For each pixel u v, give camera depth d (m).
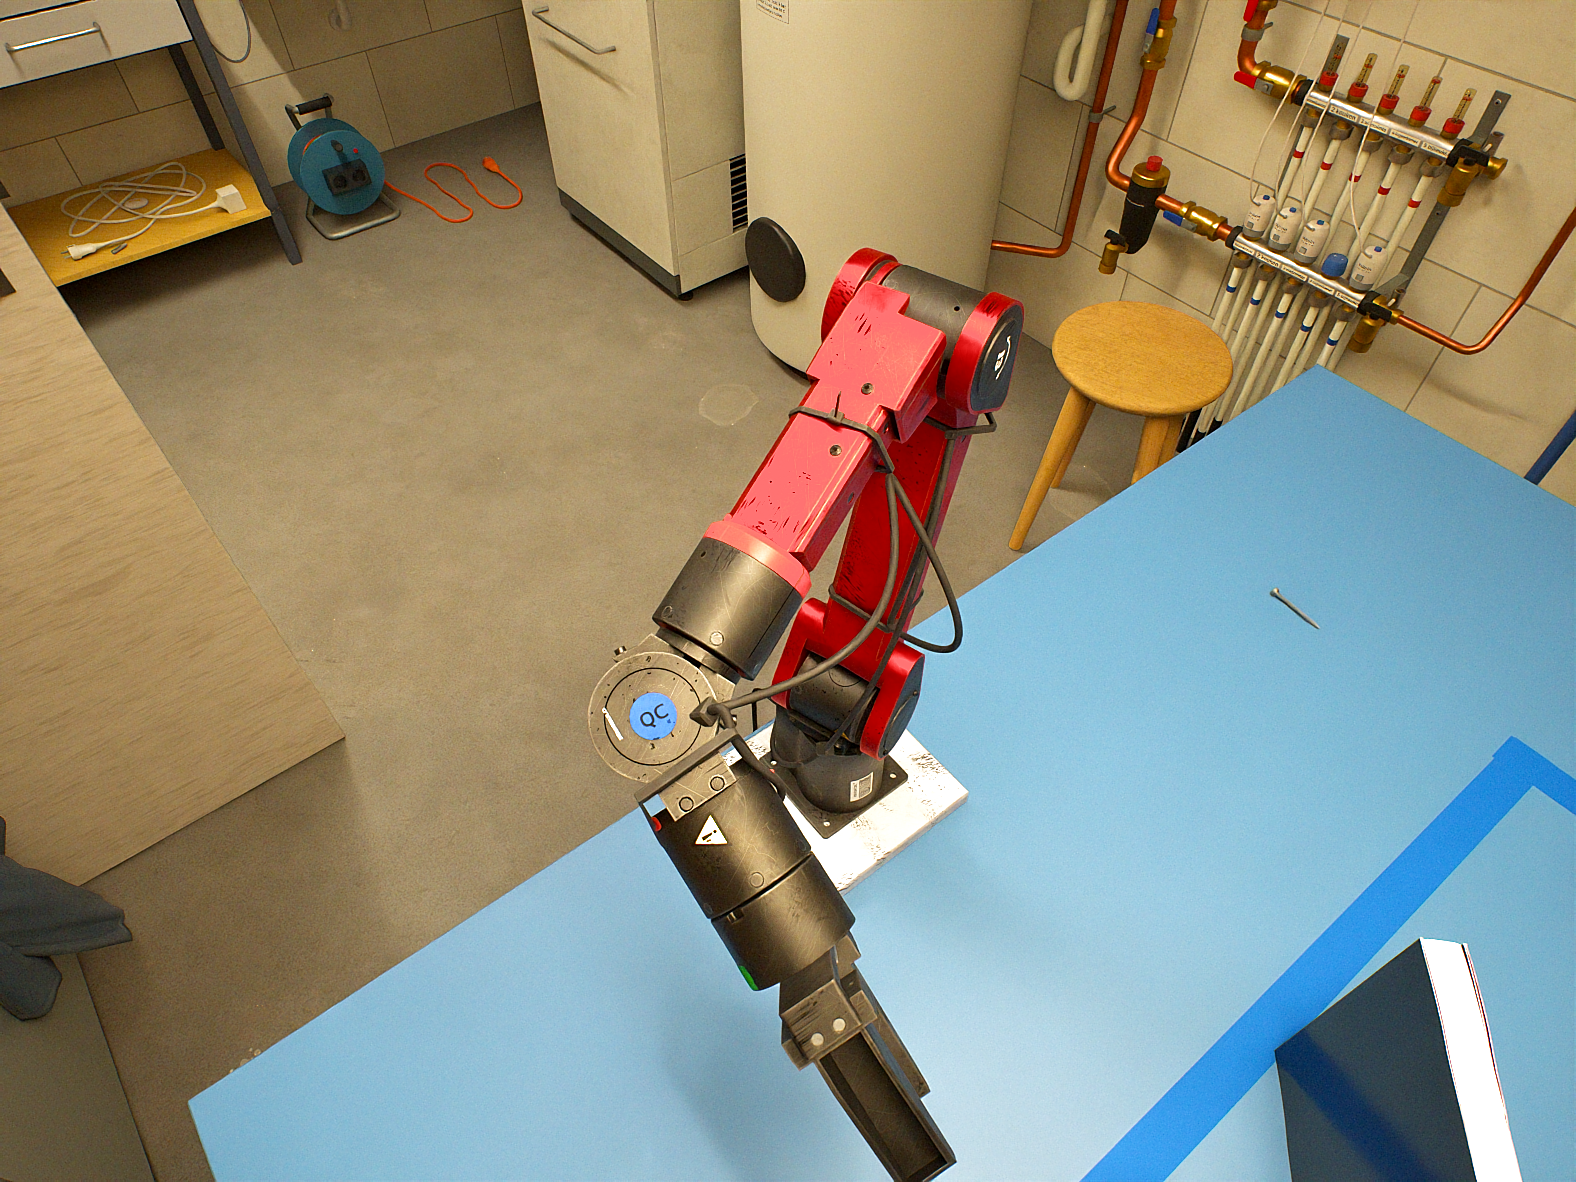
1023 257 2.486
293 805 1.735
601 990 0.725
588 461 2.297
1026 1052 0.698
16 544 1.238
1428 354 1.827
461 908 1.616
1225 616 0.948
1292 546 1.006
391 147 3.252
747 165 2.200
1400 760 0.848
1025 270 2.502
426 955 0.741
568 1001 0.720
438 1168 0.652
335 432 2.362
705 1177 0.649
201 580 1.433
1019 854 0.793
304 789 1.755
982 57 1.856
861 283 0.524
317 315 2.664
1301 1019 0.712
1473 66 1.559
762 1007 0.717
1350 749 0.855
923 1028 0.708
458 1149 0.659
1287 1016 0.713
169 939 1.584
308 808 1.731
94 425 1.211
